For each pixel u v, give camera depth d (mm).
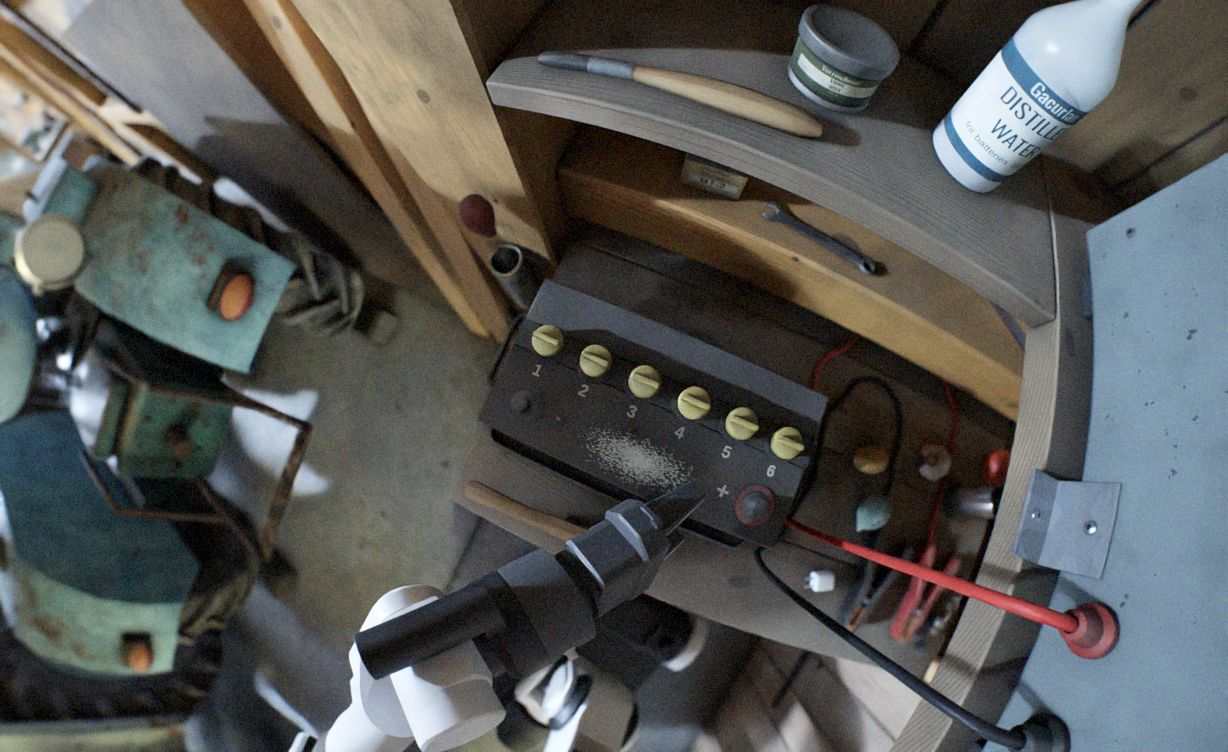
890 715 449
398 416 1463
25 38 615
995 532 171
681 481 390
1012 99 125
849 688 596
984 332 371
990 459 434
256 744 1205
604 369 406
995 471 418
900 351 482
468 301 1216
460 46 261
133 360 793
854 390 536
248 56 477
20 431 657
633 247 638
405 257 1072
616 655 1021
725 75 243
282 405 1558
